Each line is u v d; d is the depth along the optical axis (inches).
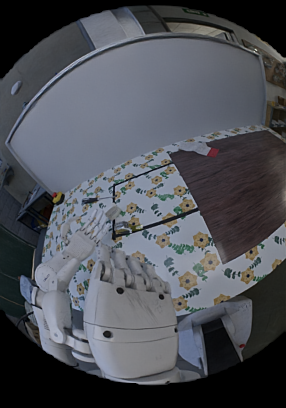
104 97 14.27
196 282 8.74
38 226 63.03
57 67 13.38
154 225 14.11
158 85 14.38
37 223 65.81
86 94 12.77
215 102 17.31
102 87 12.72
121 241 14.04
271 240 7.72
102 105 15.30
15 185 45.45
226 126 21.96
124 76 12.10
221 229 11.09
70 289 10.75
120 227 12.96
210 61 9.78
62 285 2.36
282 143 14.23
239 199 12.23
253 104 16.31
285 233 7.02
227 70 10.70
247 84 12.22
